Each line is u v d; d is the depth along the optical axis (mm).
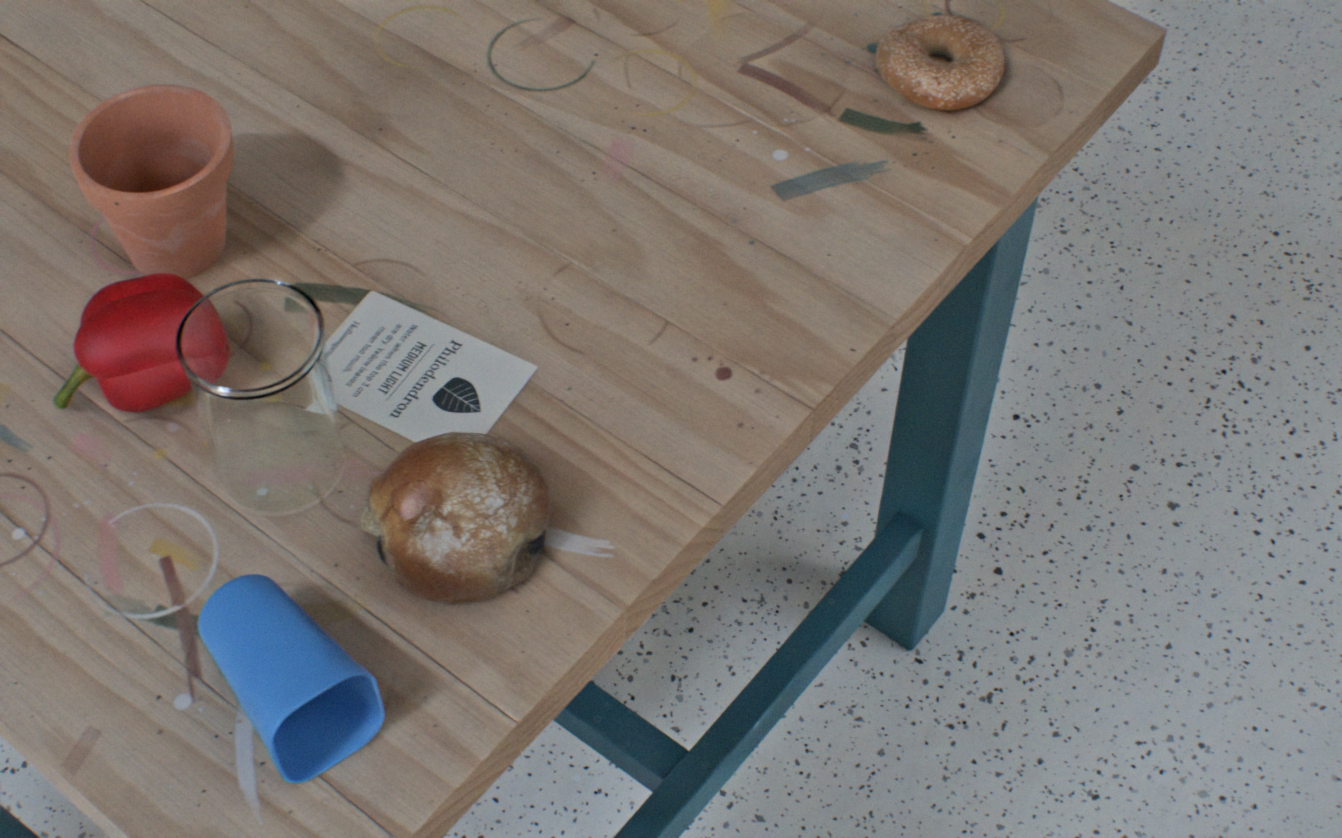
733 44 1329
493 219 1219
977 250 1231
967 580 1954
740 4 1357
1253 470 2045
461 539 999
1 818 1509
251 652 948
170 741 977
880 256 1201
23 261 1193
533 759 1819
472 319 1164
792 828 1775
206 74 1306
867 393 2110
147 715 987
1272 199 2311
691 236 1210
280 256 1197
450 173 1245
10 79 1304
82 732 979
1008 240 1456
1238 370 2136
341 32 1335
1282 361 2145
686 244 1206
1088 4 1362
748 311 1170
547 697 1002
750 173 1247
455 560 1000
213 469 1090
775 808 1788
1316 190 2322
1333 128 2395
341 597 1035
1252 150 2366
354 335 1154
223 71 1308
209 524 1065
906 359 1600
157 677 1001
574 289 1181
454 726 986
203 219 1144
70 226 1213
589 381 1134
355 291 1178
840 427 2080
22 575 1041
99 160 1153
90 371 1067
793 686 1647
